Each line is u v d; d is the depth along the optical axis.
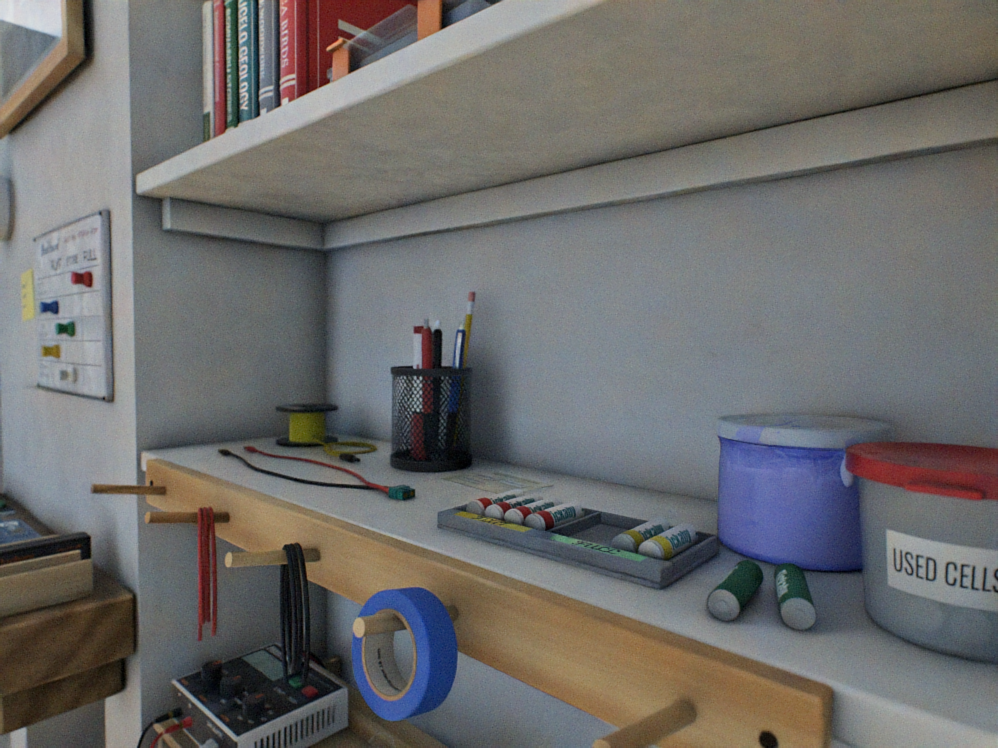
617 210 0.554
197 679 0.689
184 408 0.732
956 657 0.251
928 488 0.237
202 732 0.636
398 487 0.497
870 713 0.223
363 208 0.740
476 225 0.656
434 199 0.690
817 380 0.450
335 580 0.420
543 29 0.315
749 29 0.312
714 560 0.362
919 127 0.389
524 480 0.566
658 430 0.534
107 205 0.735
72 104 0.814
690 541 0.363
